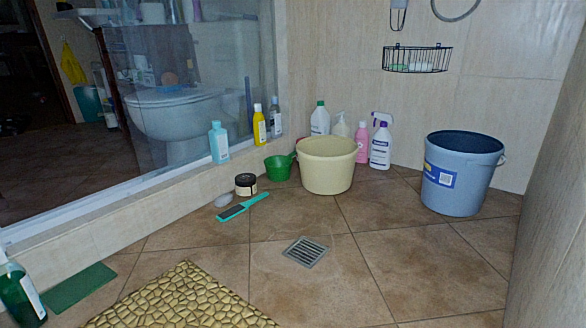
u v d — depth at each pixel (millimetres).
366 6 1238
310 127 1585
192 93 1366
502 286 743
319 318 682
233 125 1678
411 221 1004
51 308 713
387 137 1293
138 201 923
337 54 1394
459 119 1168
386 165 1344
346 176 1152
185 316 688
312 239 941
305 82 1452
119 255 892
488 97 1083
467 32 1055
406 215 1036
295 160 1492
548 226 490
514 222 977
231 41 1476
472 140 1069
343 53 1374
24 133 2322
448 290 739
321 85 1507
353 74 1379
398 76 1256
